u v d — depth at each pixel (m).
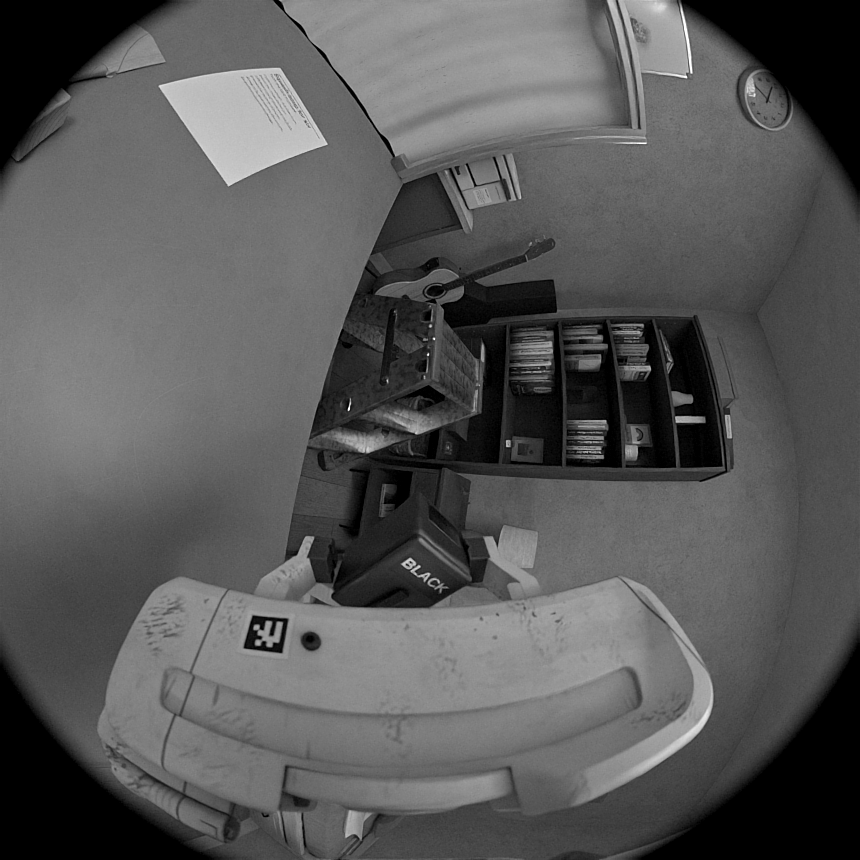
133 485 0.183
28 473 0.078
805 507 0.566
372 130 0.487
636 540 1.133
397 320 0.724
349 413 0.738
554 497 1.413
